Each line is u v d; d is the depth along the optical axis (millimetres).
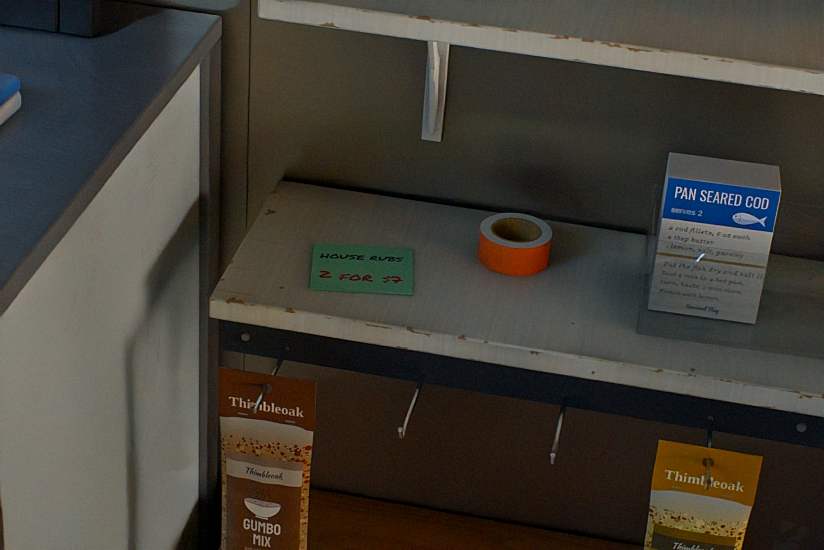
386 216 1480
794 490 1586
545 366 1312
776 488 1589
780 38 1225
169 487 1558
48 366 1178
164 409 1499
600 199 1480
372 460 1666
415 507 1676
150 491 1494
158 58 1371
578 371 1308
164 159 1383
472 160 1486
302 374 1633
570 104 1443
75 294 1212
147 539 1508
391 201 1505
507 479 1645
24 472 1162
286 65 1477
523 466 1634
